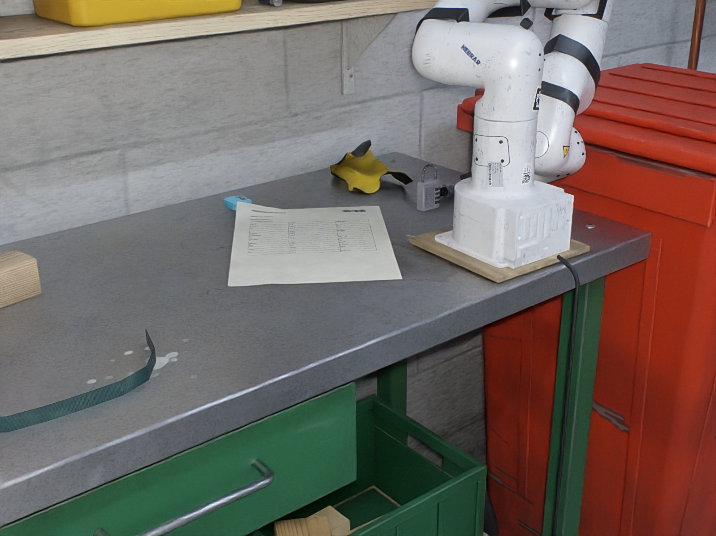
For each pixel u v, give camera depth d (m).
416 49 1.138
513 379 1.697
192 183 1.415
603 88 1.547
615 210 1.387
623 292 1.424
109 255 1.198
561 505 1.445
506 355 1.692
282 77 1.461
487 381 1.761
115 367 0.919
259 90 1.441
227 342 0.967
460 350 1.971
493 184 1.137
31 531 0.821
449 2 1.170
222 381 0.891
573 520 1.467
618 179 1.354
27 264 1.058
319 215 1.333
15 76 1.194
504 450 1.784
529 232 1.118
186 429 0.843
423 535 1.459
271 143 1.487
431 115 1.699
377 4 1.287
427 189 1.338
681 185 1.272
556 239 1.155
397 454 1.709
